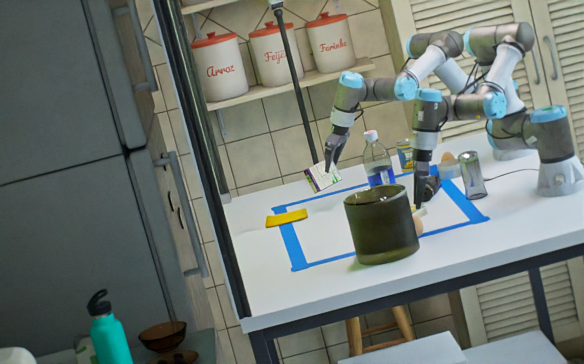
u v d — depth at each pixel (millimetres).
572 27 4336
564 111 3280
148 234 3457
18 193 3402
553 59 4301
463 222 3283
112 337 2956
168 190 3700
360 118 4730
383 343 4596
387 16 4482
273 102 4699
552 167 3293
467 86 3370
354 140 4744
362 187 3904
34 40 3329
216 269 4803
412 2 4285
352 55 4538
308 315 2980
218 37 4510
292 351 4881
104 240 3440
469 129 4378
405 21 4293
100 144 3391
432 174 3844
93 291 3465
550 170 3296
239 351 4868
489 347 4309
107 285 3464
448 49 3673
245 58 4662
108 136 3389
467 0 4303
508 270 3009
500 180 3588
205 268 3509
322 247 3383
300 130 4725
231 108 4694
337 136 3678
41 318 3470
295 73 4090
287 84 4496
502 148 3406
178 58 2849
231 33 4542
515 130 3342
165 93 4668
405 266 3053
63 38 3333
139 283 3469
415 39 3774
